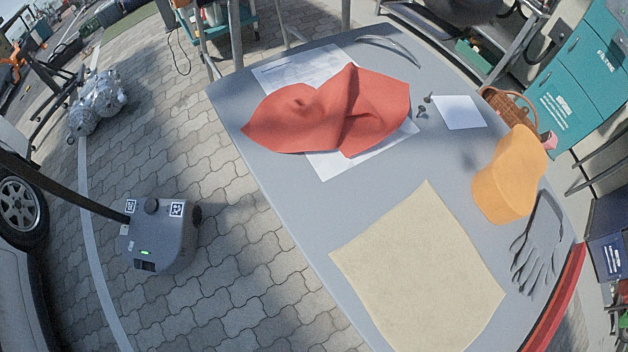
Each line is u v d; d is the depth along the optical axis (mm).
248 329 749
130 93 1263
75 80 1216
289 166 343
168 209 775
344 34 492
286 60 443
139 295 765
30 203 708
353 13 1643
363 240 295
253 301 796
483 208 306
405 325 248
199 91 1230
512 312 240
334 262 286
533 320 226
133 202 780
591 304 599
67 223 865
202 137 1093
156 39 1556
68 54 1628
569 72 677
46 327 418
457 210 316
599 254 652
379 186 331
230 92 405
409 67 447
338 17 1597
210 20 1166
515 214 251
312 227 306
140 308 740
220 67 1317
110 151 1065
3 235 383
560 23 571
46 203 872
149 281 797
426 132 374
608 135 663
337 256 288
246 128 366
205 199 961
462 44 1234
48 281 691
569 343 529
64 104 1229
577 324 574
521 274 245
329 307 793
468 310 250
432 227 304
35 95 1507
